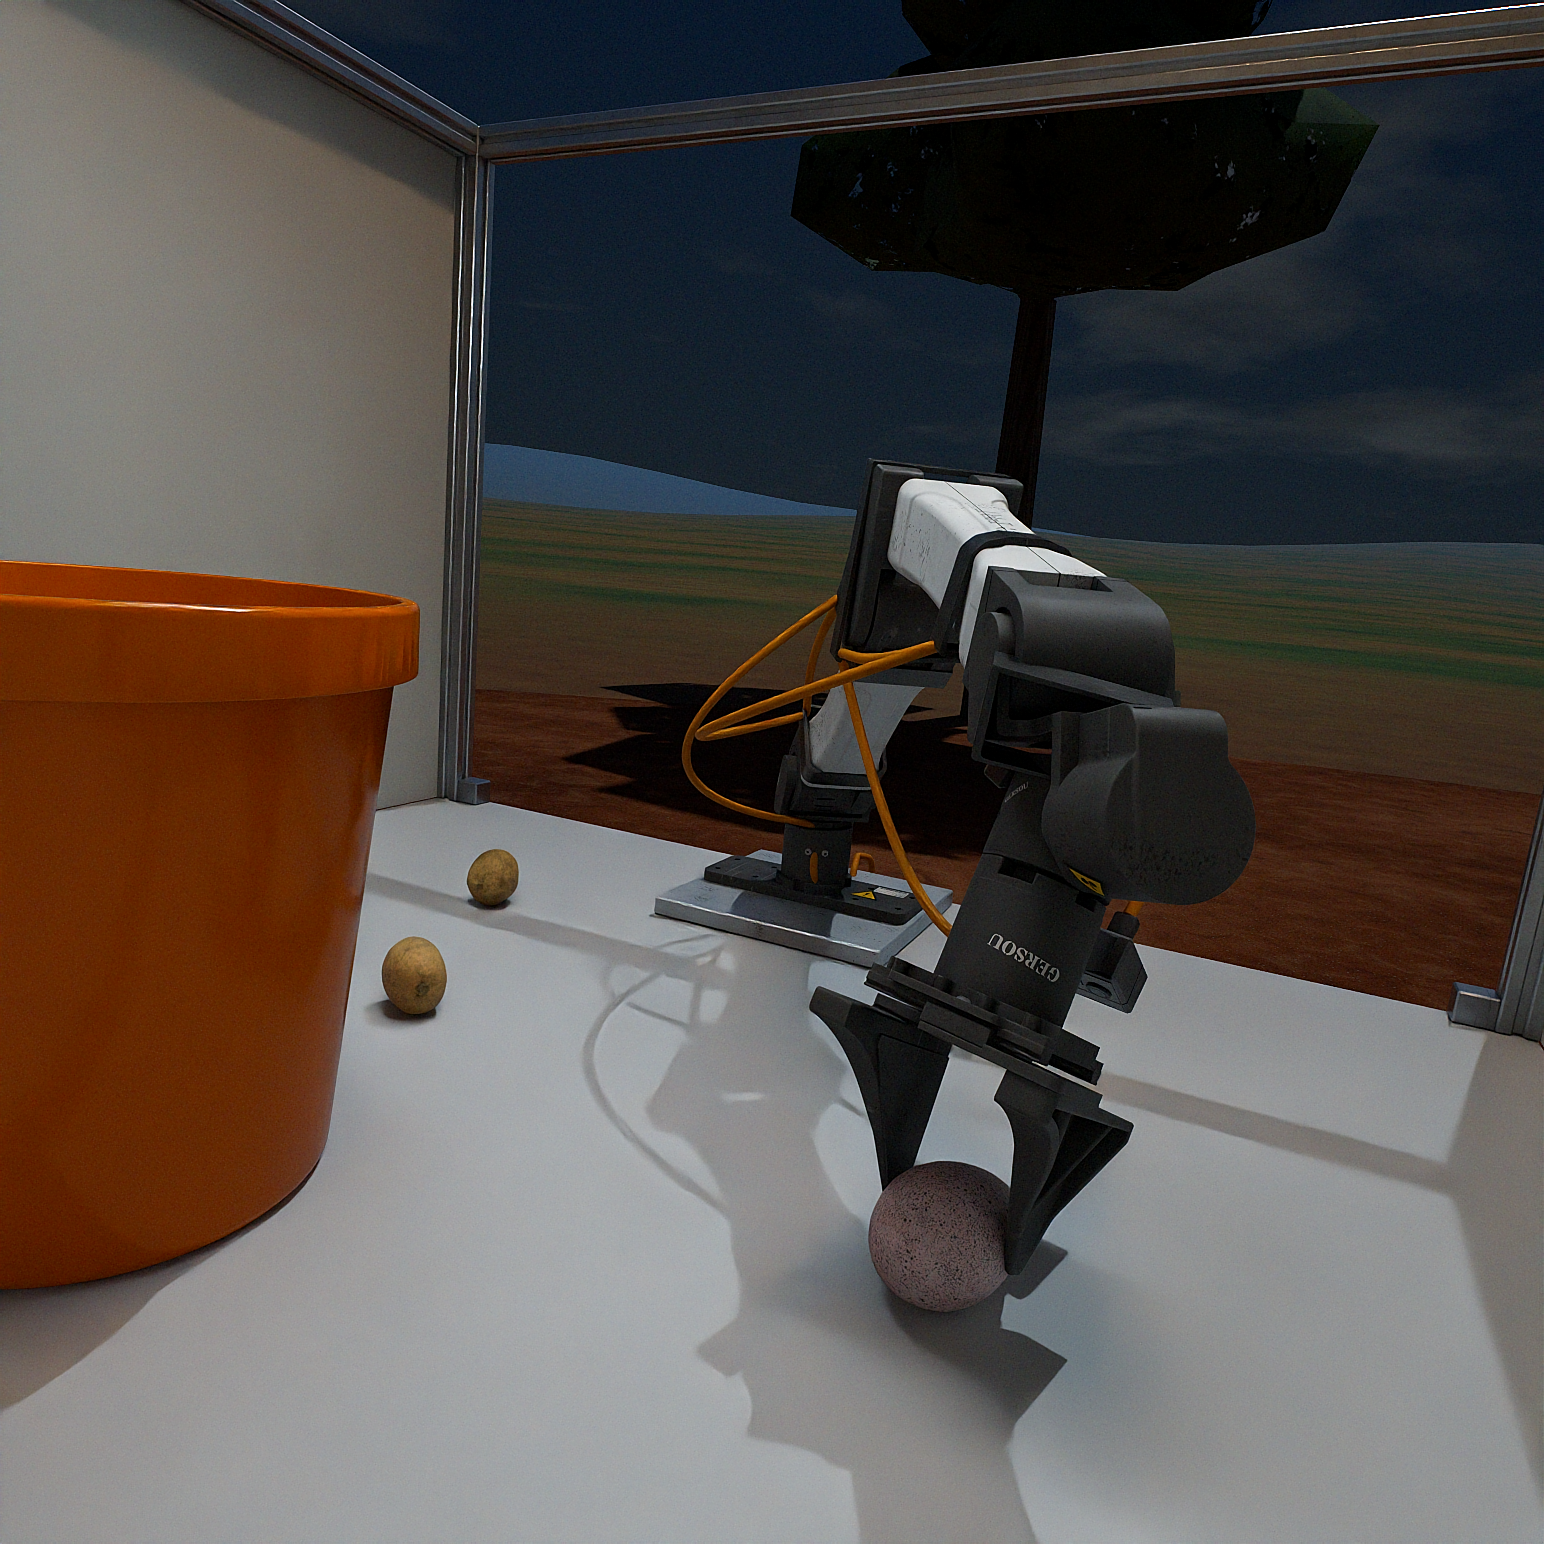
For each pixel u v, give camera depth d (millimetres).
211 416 936
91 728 357
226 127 905
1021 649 428
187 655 360
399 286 1100
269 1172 463
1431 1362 448
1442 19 761
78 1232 410
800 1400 396
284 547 1025
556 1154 543
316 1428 364
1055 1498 363
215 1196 441
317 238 1003
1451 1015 846
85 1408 363
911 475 629
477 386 1191
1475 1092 718
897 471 628
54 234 798
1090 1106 395
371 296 1070
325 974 467
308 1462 351
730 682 772
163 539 914
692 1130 578
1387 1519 367
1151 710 368
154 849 380
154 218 863
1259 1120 650
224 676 370
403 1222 478
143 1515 327
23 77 763
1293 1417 410
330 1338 405
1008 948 419
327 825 440
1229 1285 487
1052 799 404
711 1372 406
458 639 1227
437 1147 539
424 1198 497
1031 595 440
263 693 382
